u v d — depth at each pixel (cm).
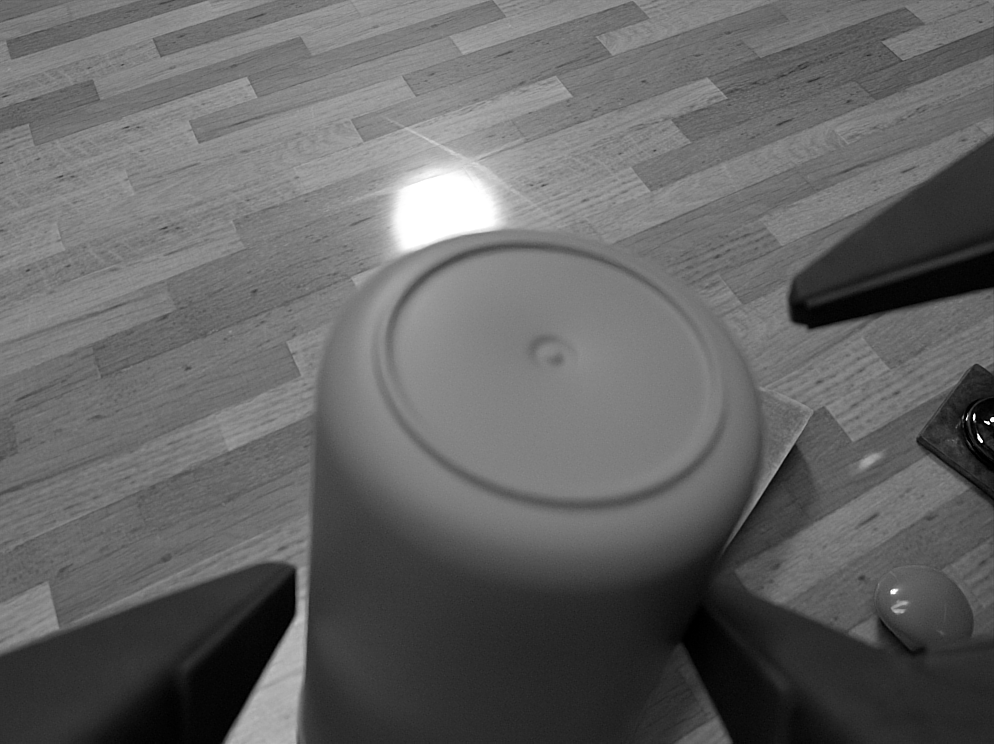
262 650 8.9
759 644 7.9
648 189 38.8
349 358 7.3
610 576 6.4
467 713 8.6
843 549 29.6
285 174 38.8
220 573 28.6
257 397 32.4
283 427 31.7
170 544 29.1
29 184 38.1
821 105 42.3
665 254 36.7
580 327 8.0
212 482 30.4
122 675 6.3
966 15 46.9
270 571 10.0
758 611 9.0
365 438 6.7
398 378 7.1
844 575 29.1
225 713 7.7
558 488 6.5
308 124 40.6
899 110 42.3
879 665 7.2
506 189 38.6
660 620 7.4
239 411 32.0
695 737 26.2
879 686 6.7
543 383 7.3
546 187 38.7
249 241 36.5
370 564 7.1
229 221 37.1
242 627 8.1
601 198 38.4
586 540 6.3
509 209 37.9
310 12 45.3
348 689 9.3
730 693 8.2
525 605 6.6
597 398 7.3
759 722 7.3
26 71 42.3
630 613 6.9
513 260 8.6
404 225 37.2
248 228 36.9
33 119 40.4
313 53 43.5
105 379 32.6
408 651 7.8
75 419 31.7
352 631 8.3
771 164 39.9
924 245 9.5
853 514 30.4
